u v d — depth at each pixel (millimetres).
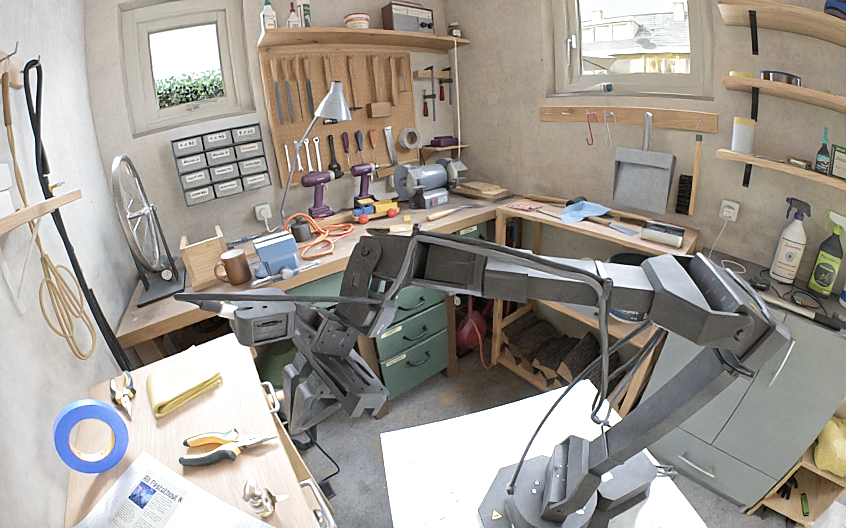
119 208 669
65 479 269
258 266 954
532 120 1429
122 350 650
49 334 393
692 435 847
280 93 1246
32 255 389
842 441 362
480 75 1578
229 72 1197
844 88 337
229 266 874
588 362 1394
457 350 1815
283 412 1323
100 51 748
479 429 573
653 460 438
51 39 425
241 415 455
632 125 1054
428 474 495
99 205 825
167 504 293
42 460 236
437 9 1554
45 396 316
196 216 1217
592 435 519
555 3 1160
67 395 387
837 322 413
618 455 274
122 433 350
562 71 1288
